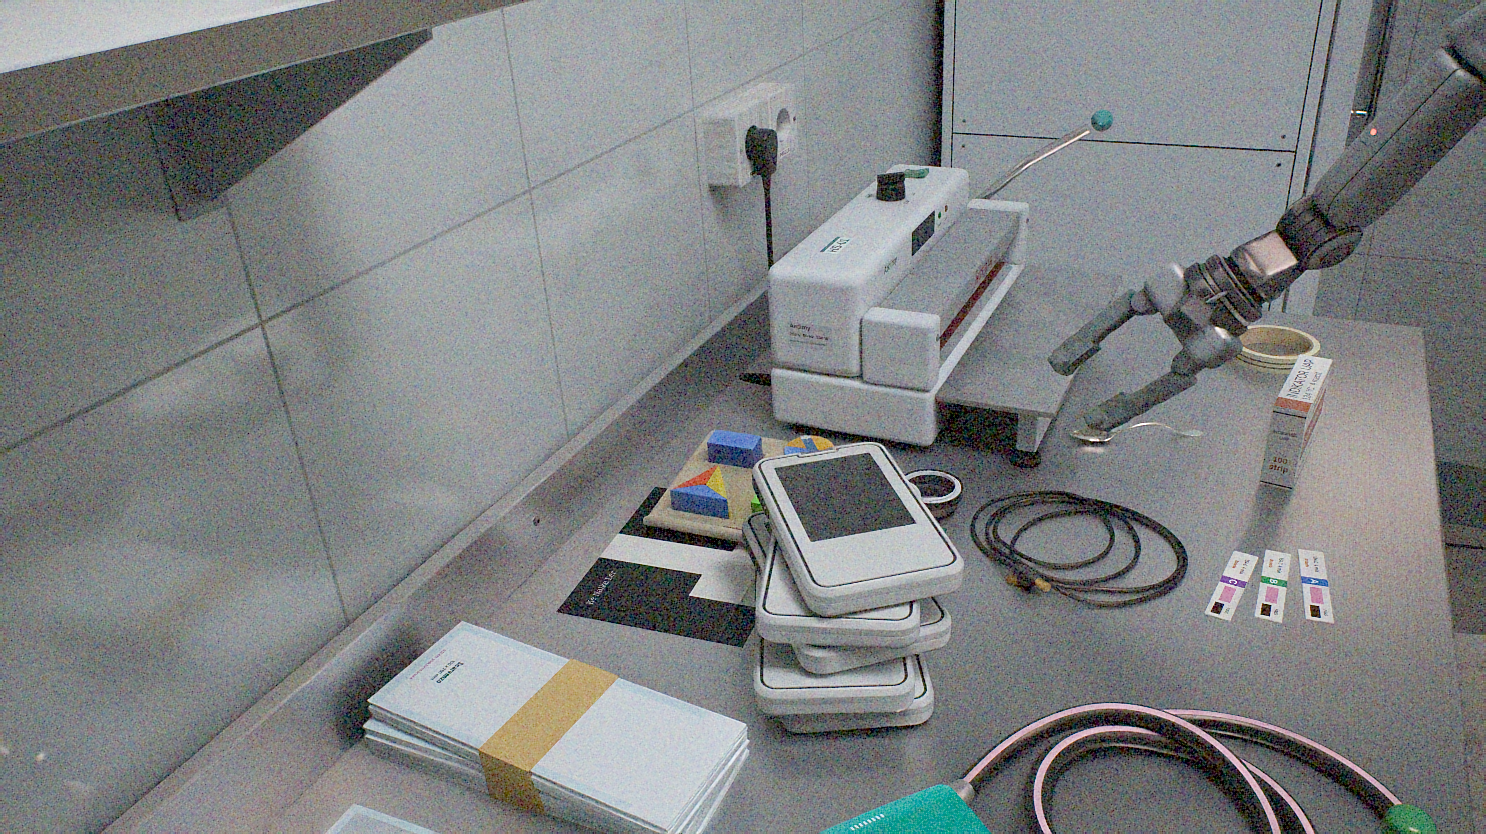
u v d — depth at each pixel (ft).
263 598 2.527
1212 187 5.829
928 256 4.104
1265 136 5.612
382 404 2.773
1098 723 2.575
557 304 3.381
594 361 3.618
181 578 2.320
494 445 3.209
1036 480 3.617
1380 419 3.826
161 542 2.263
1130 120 5.857
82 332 2.043
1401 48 6.971
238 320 2.347
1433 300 7.533
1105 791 2.473
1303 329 4.490
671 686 2.860
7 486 1.964
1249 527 3.318
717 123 3.992
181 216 2.178
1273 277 2.879
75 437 2.063
